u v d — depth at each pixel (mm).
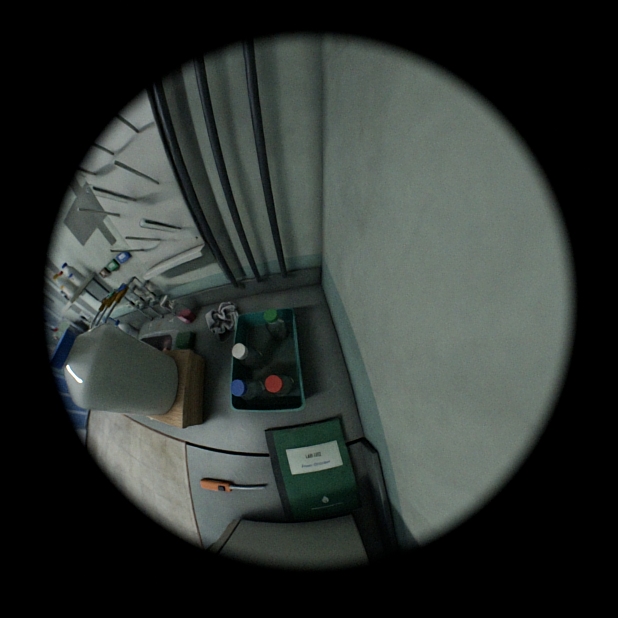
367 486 147
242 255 423
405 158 63
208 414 275
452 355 66
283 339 442
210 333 458
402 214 97
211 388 331
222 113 94
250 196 281
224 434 245
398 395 136
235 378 316
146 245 242
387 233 128
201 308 537
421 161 52
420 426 86
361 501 118
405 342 127
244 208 303
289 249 448
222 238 353
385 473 125
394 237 119
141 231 202
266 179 227
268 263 476
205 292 486
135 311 428
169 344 520
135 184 106
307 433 255
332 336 447
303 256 483
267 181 232
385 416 163
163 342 492
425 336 97
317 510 106
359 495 132
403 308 127
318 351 418
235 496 119
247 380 356
